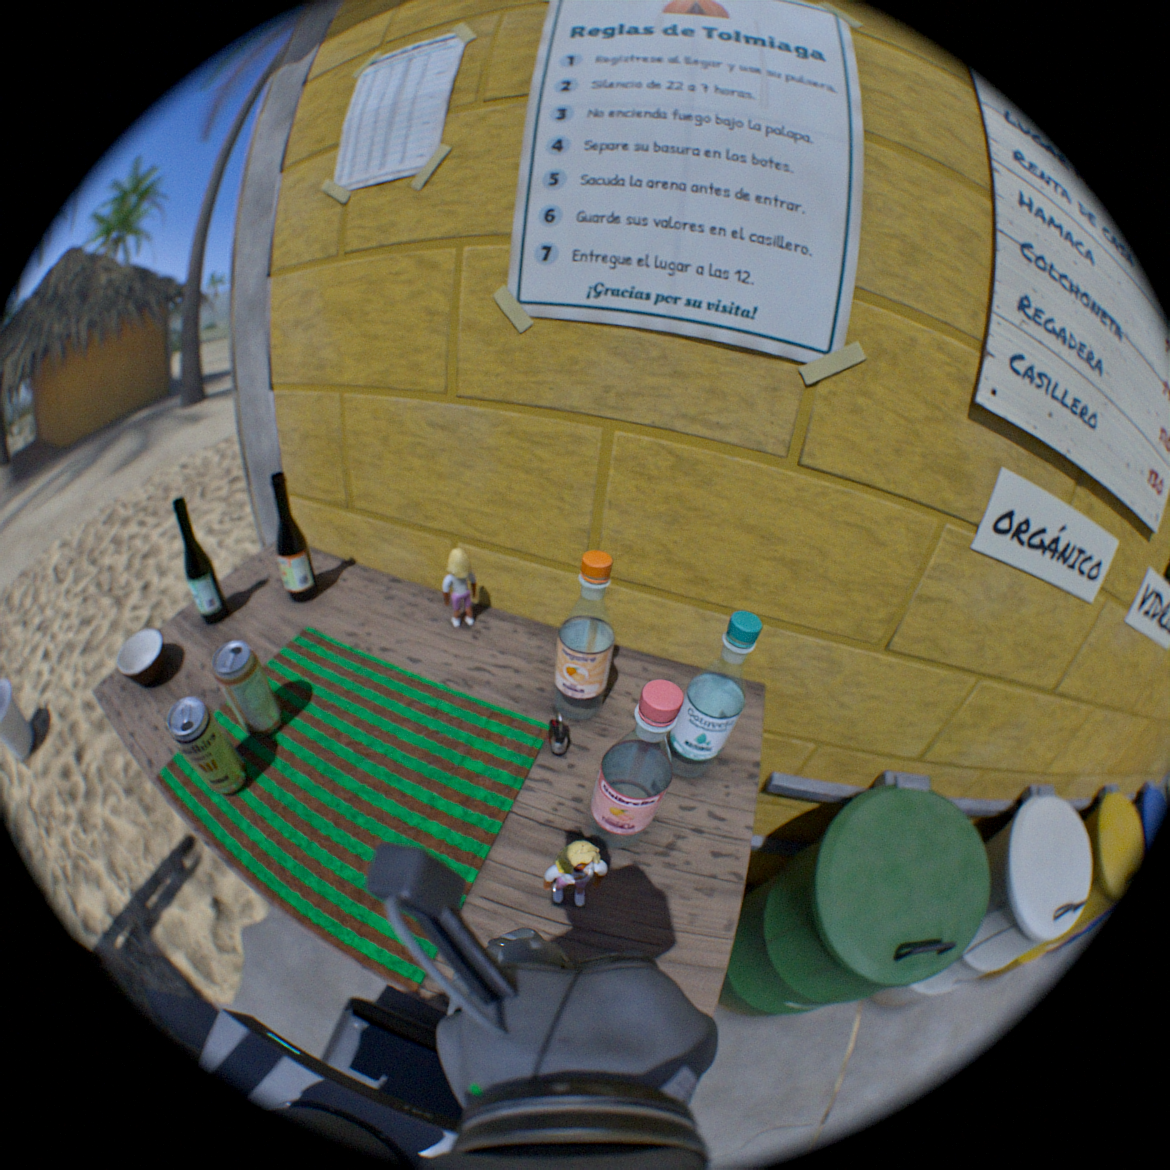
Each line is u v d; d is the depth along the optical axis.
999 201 0.210
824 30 0.154
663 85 0.294
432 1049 0.440
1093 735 0.464
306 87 0.328
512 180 0.418
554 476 0.615
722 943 0.337
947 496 0.446
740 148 0.323
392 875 0.094
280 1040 0.189
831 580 0.559
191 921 0.597
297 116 0.372
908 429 0.430
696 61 0.259
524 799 0.480
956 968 0.414
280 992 0.550
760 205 0.359
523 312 0.508
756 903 0.720
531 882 0.394
